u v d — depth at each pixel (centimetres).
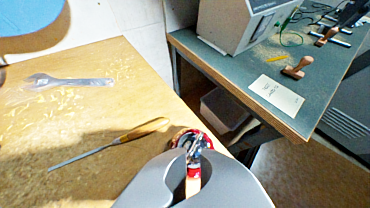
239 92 37.1
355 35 65.7
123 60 34.6
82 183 17.5
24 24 20.5
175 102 27.1
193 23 59.7
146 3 42.4
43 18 21.3
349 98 89.3
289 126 30.0
